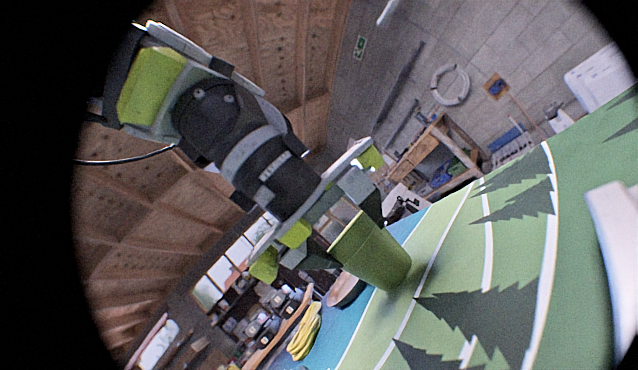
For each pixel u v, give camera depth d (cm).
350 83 199.0
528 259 7.5
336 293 36.7
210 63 6.2
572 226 5.7
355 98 215.6
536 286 5.9
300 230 10.6
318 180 11.5
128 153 56.8
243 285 200.5
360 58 161.0
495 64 93.0
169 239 139.2
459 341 7.6
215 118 6.3
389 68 154.7
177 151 101.2
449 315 9.9
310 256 13.8
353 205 349.8
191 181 136.4
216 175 169.4
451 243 16.7
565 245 5.6
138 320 98.1
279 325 52.6
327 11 115.6
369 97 201.8
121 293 76.5
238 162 7.6
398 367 9.3
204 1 38.4
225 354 157.7
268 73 134.1
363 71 174.4
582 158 6.5
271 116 11.2
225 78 6.7
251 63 109.1
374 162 13.3
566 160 7.9
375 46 140.6
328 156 372.5
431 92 150.8
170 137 7.1
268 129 8.7
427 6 84.7
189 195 143.4
